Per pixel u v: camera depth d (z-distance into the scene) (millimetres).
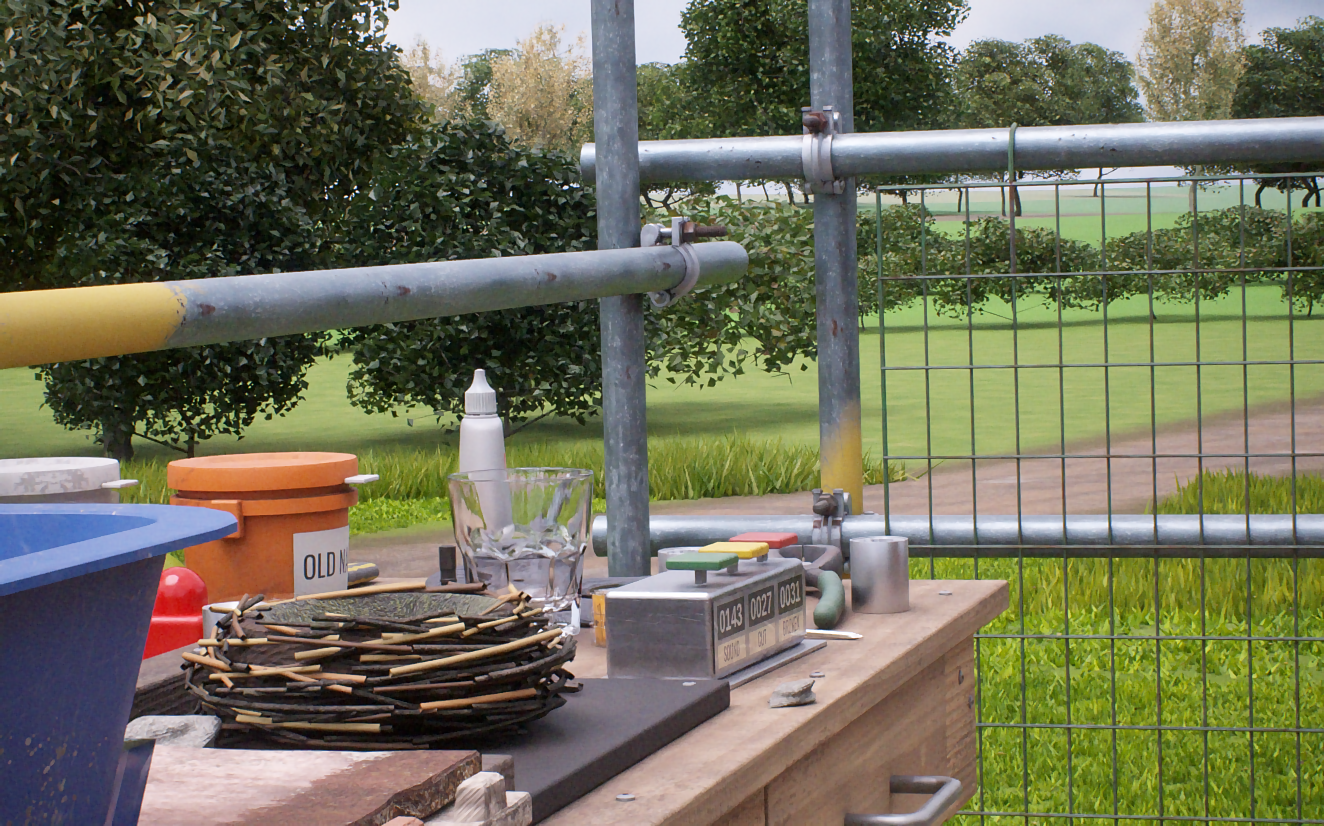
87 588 912
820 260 3669
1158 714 3533
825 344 3673
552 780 1283
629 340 3550
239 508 1802
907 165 3576
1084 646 25719
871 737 1697
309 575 1824
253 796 1128
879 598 1870
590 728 1408
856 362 3678
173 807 1111
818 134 3595
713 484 47224
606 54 3529
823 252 3665
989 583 2001
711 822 1336
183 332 2279
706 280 3641
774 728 1473
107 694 939
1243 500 40116
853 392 3676
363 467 48558
